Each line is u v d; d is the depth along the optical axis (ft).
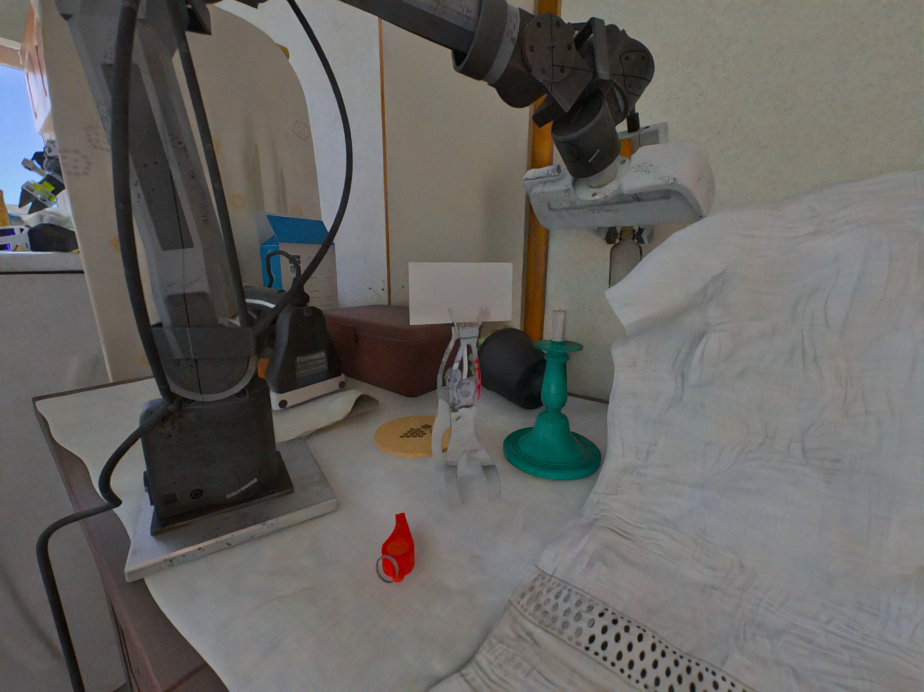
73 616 2.480
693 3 1.660
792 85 1.512
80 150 2.084
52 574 0.917
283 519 0.936
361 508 1.029
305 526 0.957
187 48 0.700
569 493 1.100
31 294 2.141
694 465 0.894
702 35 1.659
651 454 0.958
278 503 0.986
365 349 1.995
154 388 1.965
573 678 0.590
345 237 3.460
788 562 0.733
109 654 2.662
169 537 0.863
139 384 2.020
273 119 2.876
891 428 0.649
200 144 2.525
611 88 1.158
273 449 1.059
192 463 0.921
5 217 3.922
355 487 1.121
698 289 0.797
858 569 0.649
